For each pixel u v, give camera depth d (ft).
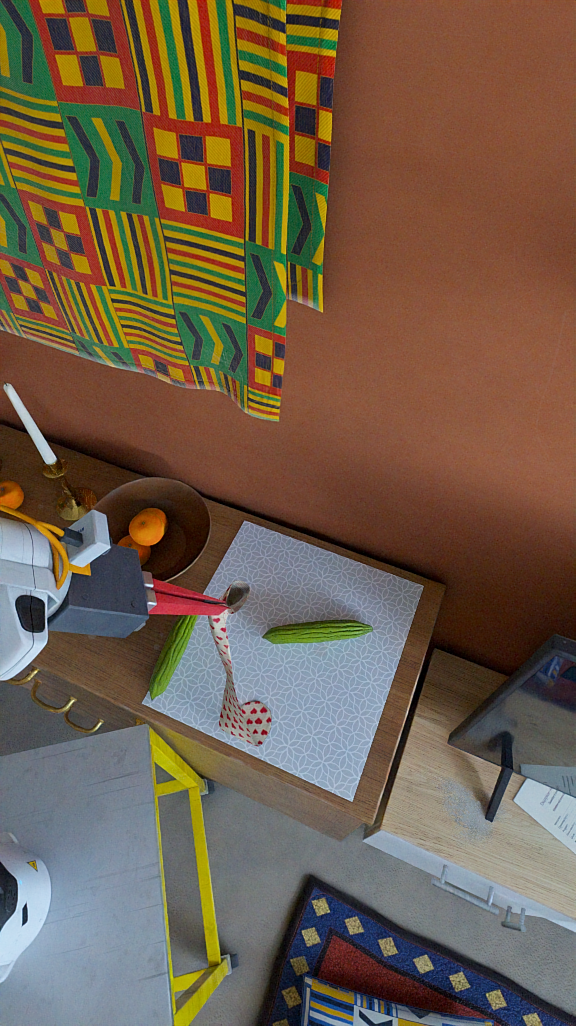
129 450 3.860
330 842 4.942
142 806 2.889
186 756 4.019
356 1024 3.995
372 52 1.512
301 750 2.921
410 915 4.640
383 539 3.438
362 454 2.880
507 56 1.403
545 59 1.378
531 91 1.439
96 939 2.581
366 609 3.356
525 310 1.917
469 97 1.504
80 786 2.945
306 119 1.646
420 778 3.735
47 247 2.219
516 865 3.452
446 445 2.583
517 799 3.649
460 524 3.008
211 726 2.993
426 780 3.728
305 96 1.598
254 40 1.365
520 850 3.496
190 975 3.923
